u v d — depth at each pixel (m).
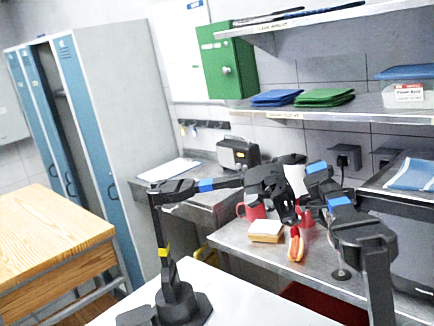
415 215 0.944
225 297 1.263
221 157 1.953
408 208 0.951
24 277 1.388
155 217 1.095
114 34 2.045
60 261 1.468
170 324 1.164
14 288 1.382
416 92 1.066
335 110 1.238
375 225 0.724
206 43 1.720
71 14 2.793
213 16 1.815
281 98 1.423
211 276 1.383
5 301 1.391
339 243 0.691
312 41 1.494
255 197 1.087
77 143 2.561
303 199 1.077
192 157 2.295
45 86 2.247
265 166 1.044
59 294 1.519
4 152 3.720
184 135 2.320
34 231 1.694
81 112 2.155
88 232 1.587
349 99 1.343
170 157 2.383
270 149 1.854
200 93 2.051
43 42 2.289
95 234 1.558
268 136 1.834
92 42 1.967
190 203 1.732
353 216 0.760
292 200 1.095
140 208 2.271
